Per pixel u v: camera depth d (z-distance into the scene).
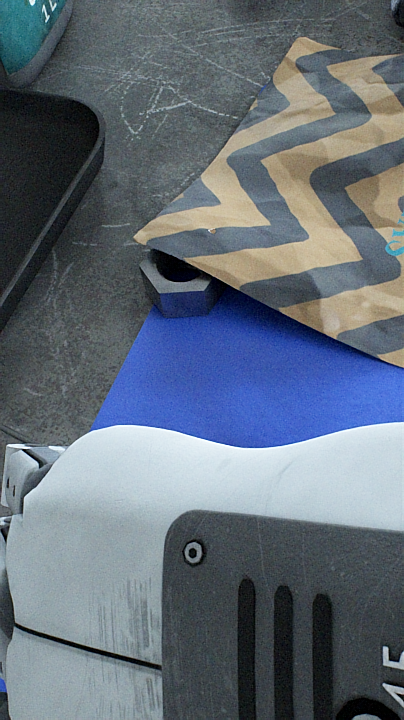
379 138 0.315
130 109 0.357
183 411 0.256
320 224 0.293
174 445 0.102
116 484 0.099
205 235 0.274
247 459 0.095
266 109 0.341
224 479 0.093
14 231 0.310
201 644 0.085
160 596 0.090
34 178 0.328
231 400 0.256
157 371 0.266
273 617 0.079
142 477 0.098
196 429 0.251
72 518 0.100
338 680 0.074
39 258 0.289
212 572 0.085
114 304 0.287
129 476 0.099
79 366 0.272
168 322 0.279
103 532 0.096
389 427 0.087
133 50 0.385
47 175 0.329
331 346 0.266
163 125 0.347
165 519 0.092
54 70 0.381
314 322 0.262
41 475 0.112
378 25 0.377
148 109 0.355
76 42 0.394
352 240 0.286
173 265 0.287
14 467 0.133
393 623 0.071
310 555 0.079
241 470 0.093
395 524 0.076
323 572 0.077
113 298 0.289
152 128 0.347
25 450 0.142
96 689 0.096
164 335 0.275
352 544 0.076
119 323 0.282
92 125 0.332
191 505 0.091
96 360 0.273
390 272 0.276
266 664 0.080
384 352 0.260
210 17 0.396
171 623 0.088
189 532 0.088
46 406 0.263
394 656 0.070
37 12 0.361
